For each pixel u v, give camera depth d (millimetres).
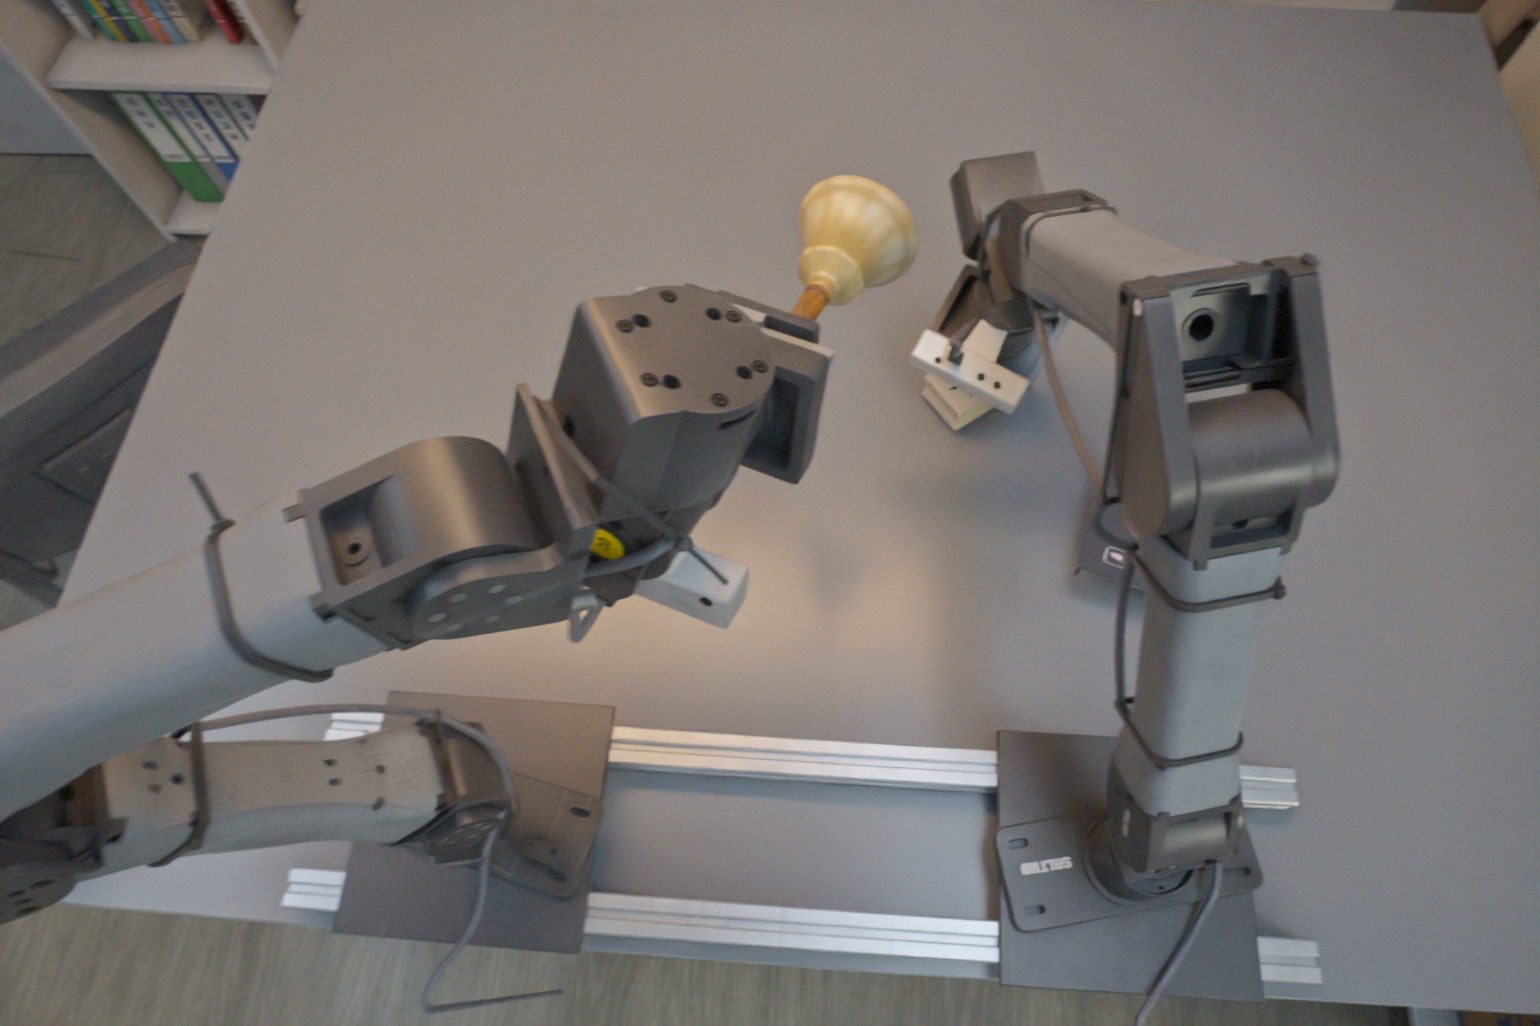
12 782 338
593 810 721
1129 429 466
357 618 340
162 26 1710
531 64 1122
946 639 819
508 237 1013
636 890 740
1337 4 1333
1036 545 853
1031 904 687
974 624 824
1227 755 546
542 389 932
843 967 714
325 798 519
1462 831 744
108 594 341
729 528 867
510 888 708
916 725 789
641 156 1057
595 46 1132
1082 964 679
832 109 1080
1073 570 843
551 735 755
